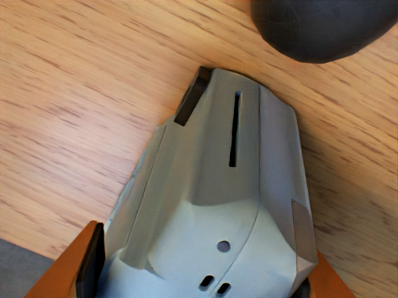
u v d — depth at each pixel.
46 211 0.265
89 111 0.236
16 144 0.248
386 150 0.234
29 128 0.243
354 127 0.230
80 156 0.248
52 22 0.218
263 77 0.222
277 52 0.217
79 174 0.253
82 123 0.240
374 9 0.172
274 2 0.179
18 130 0.244
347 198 0.247
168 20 0.214
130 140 0.242
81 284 0.140
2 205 0.265
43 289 0.135
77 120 0.239
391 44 0.211
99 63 0.225
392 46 0.212
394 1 0.172
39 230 0.271
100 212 0.262
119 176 0.252
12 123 0.243
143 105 0.233
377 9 0.173
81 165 0.250
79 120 0.239
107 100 0.233
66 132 0.243
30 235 0.273
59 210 0.264
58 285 0.136
